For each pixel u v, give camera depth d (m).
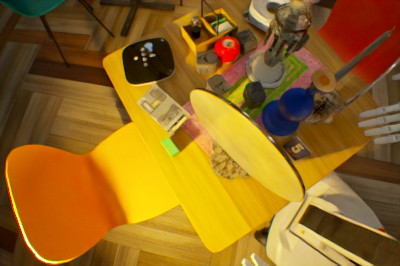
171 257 1.183
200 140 0.588
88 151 1.342
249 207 0.547
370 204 1.250
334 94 0.615
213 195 0.555
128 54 0.633
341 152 0.583
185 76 0.643
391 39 0.774
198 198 0.553
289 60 0.653
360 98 0.626
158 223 1.232
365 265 0.587
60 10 1.656
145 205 0.821
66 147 1.348
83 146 1.350
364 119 0.608
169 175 0.568
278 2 0.659
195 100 0.414
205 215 0.542
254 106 0.585
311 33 0.687
